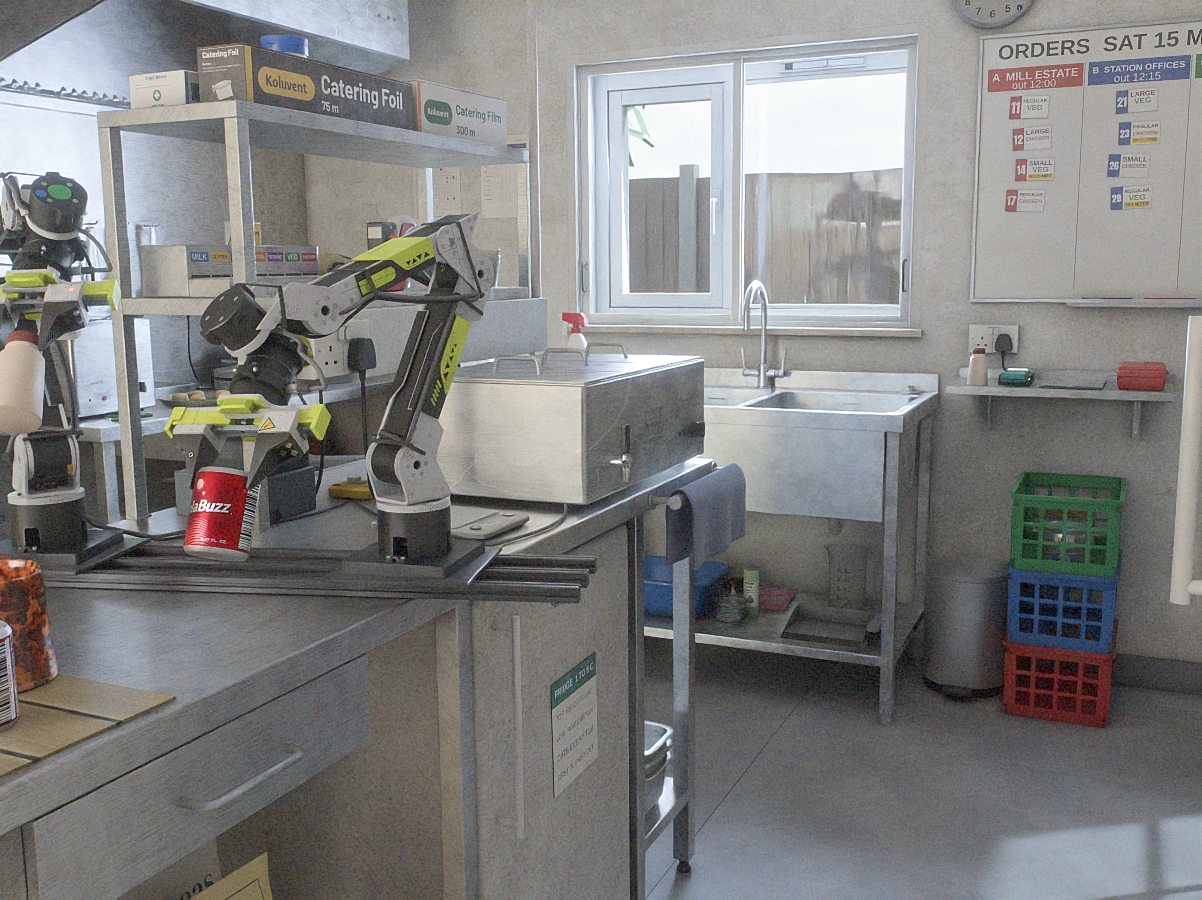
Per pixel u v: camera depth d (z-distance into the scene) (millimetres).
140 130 1874
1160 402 3514
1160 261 3451
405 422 1475
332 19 3556
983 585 3517
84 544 1576
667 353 4156
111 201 1845
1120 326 3531
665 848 2674
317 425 1247
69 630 1337
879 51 3756
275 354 1308
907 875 2545
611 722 2132
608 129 4170
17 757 983
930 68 3652
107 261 1413
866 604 3869
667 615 3730
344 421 4793
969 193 3657
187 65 4048
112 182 1839
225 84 1791
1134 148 3437
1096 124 3470
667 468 2263
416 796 1759
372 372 2004
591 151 4318
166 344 4084
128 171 3891
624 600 2156
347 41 3628
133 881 1069
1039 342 3633
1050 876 2535
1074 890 2478
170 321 4095
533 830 1869
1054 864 2585
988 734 3298
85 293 1370
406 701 1742
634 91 4107
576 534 1872
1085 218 3519
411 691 1735
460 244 1487
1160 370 3270
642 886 2305
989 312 3682
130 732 1050
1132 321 3515
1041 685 3663
